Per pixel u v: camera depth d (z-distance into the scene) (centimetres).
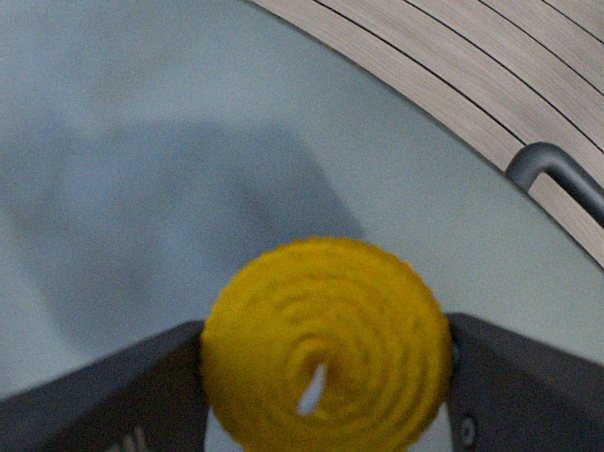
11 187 17.1
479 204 13.9
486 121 68.5
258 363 7.8
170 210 15.5
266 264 8.0
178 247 15.3
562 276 13.1
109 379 5.0
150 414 5.5
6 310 16.4
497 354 5.6
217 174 15.4
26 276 16.4
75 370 5.3
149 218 15.6
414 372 7.3
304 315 7.8
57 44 17.7
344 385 7.5
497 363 5.6
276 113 15.3
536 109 67.2
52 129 17.0
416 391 7.2
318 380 6.3
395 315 7.5
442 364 7.3
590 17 67.2
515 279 13.4
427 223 14.1
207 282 15.0
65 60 17.5
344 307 7.7
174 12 16.7
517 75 68.5
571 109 66.1
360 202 14.5
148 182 15.8
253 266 8.0
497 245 13.6
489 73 69.3
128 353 6.4
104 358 6.0
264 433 7.6
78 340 15.6
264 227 14.9
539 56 68.1
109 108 16.6
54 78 17.4
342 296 7.7
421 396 7.3
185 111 15.9
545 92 67.2
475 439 6.1
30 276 16.3
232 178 15.3
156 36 16.7
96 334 15.5
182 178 15.6
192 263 15.2
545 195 65.5
